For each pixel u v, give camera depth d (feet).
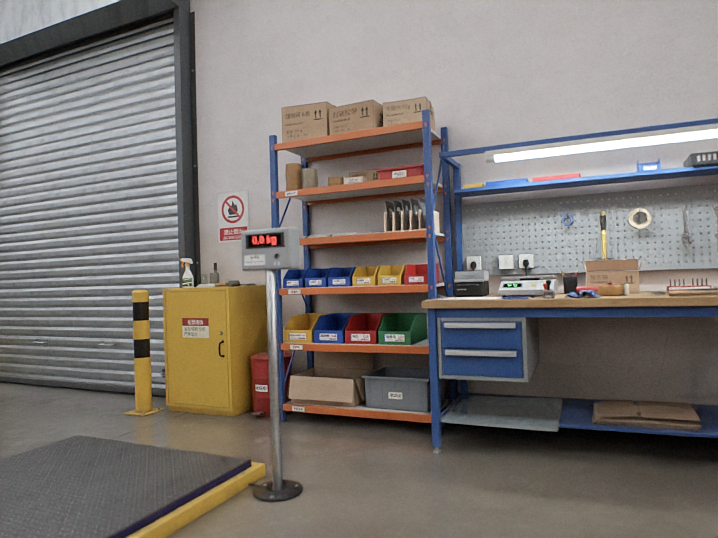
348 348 10.683
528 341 8.677
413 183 10.125
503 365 8.574
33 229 16.637
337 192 11.417
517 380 8.484
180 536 6.278
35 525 5.994
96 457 8.386
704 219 9.313
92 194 15.556
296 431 10.573
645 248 9.701
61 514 6.281
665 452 8.544
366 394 10.736
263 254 7.507
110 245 15.175
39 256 16.442
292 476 8.138
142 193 14.701
